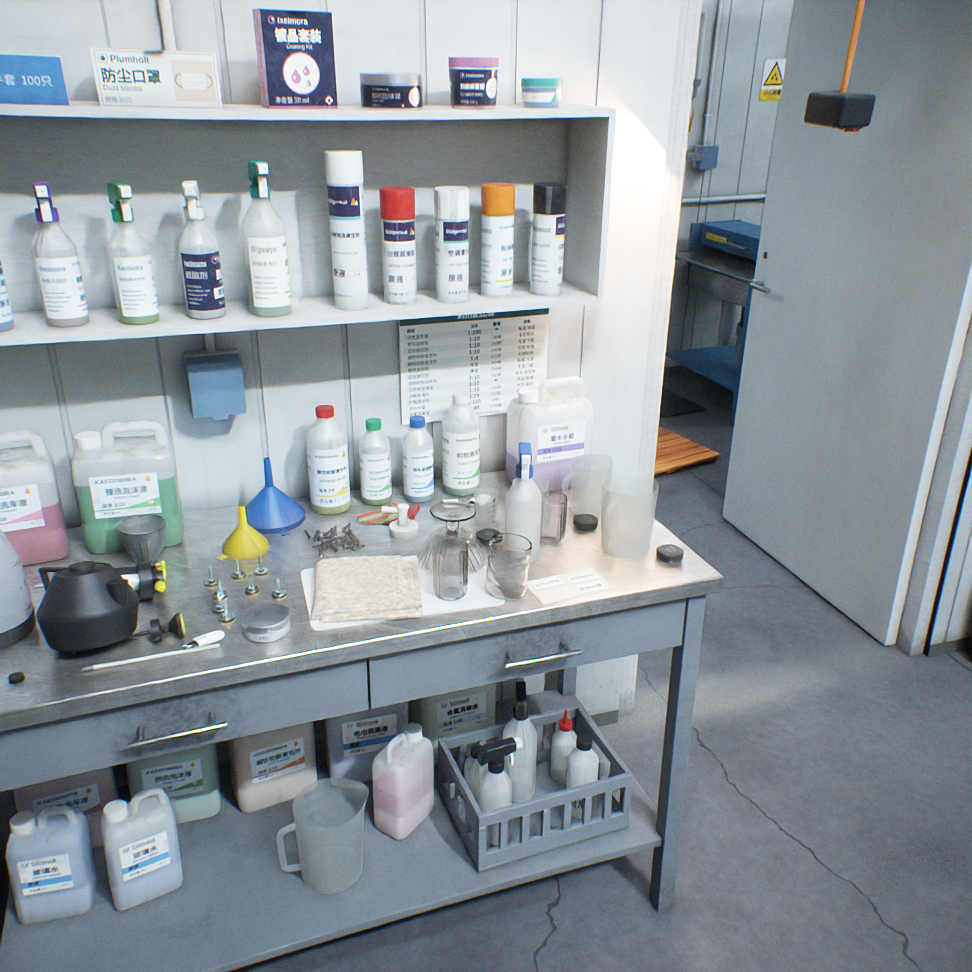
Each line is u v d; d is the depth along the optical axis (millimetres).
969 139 2614
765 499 3691
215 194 1832
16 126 1692
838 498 3274
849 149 3047
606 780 2048
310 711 1660
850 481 3205
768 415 3608
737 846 2357
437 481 2228
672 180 2187
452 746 2177
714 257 5289
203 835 2112
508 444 2190
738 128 5391
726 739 2715
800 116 3258
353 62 1852
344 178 1755
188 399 1997
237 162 1823
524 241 2070
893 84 2852
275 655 1576
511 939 2108
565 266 2107
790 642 3168
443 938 2110
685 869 2289
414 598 1710
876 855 2346
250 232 1797
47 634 1537
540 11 1931
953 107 2655
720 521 3990
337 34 1825
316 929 1890
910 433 2920
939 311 2763
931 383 2819
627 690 2769
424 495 2112
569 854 2060
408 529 1954
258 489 2126
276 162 1845
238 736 1631
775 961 2074
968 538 2957
